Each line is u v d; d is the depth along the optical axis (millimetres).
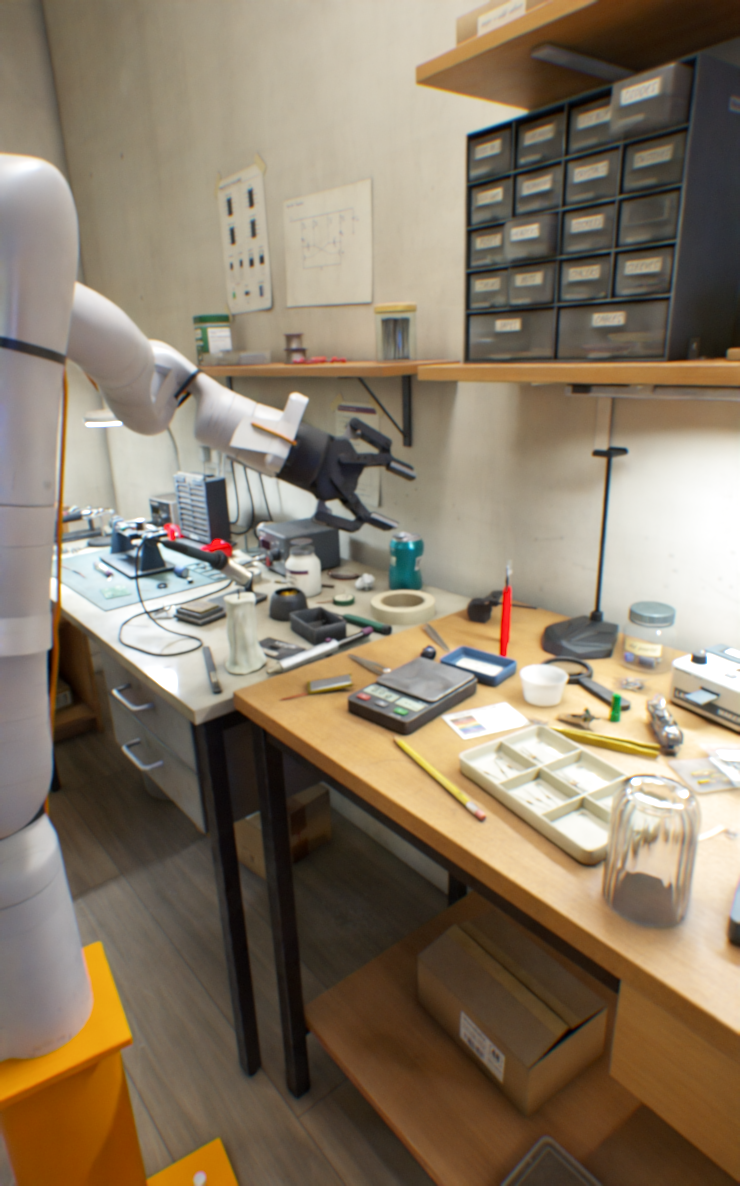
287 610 1254
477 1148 970
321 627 1147
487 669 990
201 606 1282
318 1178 1090
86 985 693
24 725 562
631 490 1049
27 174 476
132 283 2206
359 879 1701
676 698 869
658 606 965
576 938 563
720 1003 486
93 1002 711
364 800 804
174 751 1116
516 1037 1010
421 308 1288
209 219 1772
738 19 762
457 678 917
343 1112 1182
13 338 493
